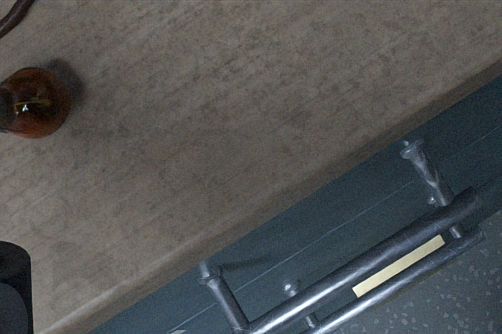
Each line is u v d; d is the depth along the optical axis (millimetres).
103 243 356
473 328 1086
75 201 359
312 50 350
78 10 368
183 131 355
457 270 1097
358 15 349
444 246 644
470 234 640
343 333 1112
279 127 349
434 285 1100
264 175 348
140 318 488
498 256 1090
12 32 372
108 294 353
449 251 641
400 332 1100
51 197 361
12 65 371
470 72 340
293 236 509
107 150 360
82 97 364
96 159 360
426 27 344
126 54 363
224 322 656
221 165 351
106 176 358
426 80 341
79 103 364
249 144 350
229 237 362
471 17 341
